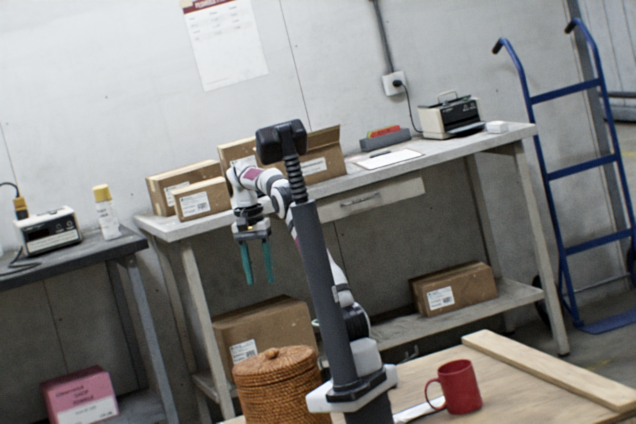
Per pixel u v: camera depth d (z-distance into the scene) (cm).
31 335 678.0
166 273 682.0
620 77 1227.3
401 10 710.0
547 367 386.5
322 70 702.6
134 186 684.8
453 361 378.7
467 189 724.6
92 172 679.6
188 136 689.3
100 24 675.8
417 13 712.1
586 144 738.2
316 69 701.9
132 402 666.8
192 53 687.1
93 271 682.9
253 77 694.6
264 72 695.7
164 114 685.9
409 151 664.7
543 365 388.9
